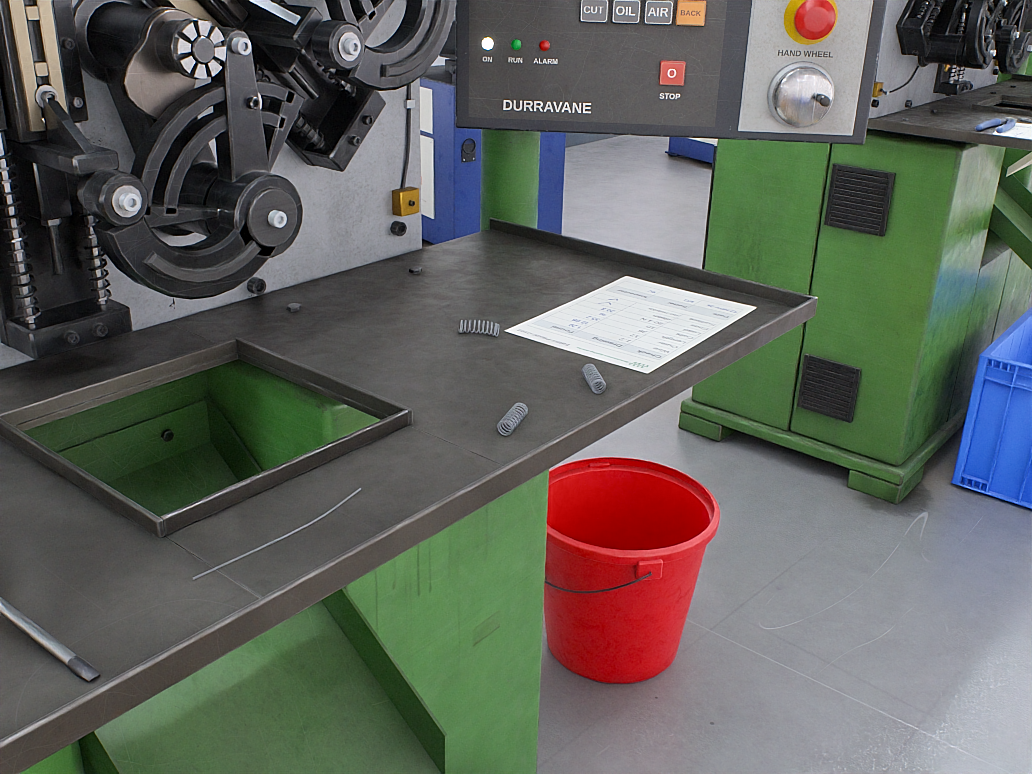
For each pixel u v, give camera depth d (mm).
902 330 2115
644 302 1004
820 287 2203
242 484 637
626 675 1661
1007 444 2208
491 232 1221
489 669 1142
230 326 917
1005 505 2234
